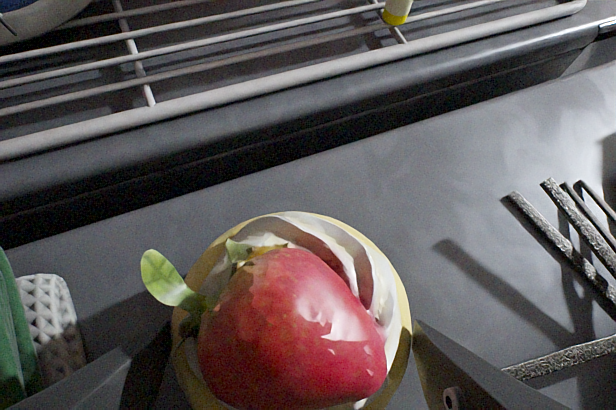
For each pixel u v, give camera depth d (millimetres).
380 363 98
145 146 184
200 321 102
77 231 163
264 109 201
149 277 96
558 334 164
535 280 174
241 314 89
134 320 149
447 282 169
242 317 89
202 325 95
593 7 271
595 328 167
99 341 144
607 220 193
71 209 195
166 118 189
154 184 206
